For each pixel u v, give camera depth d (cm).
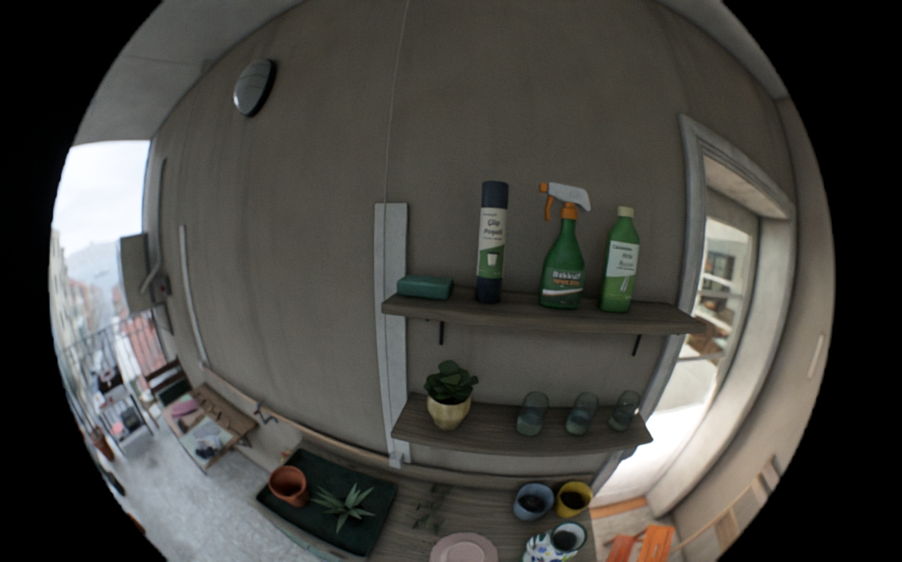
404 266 56.1
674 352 45.4
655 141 38.3
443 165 50.9
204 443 60.7
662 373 47.2
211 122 62.3
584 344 52.7
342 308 63.4
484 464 66.9
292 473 55.3
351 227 58.1
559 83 40.9
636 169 41.6
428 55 44.9
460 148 49.3
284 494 49.0
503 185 39.3
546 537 31.2
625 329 34.1
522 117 45.0
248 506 76.5
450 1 38.6
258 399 86.5
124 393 54.8
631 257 36.5
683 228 41.1
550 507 49.8
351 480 66.5
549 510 53.8
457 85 45.9
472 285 55.2
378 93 49.4
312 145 55.6
